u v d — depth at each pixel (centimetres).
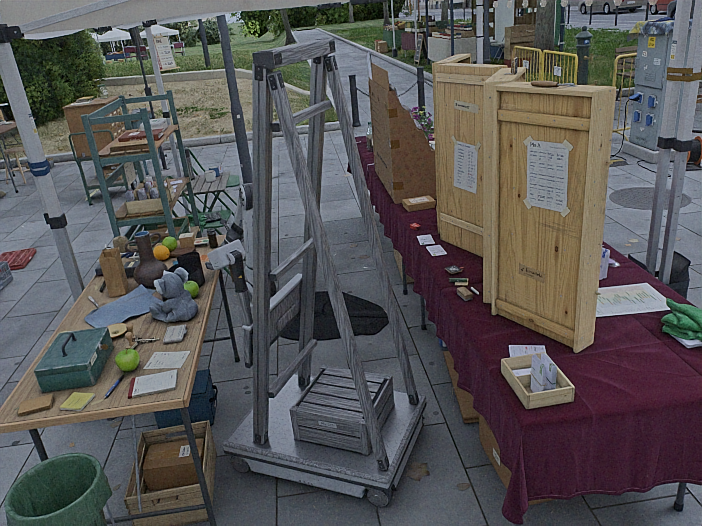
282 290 246.0
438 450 256.7
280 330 244.9
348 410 237.5
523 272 197.7
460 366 211.0
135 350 202.9
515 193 190.0
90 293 265.7
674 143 283.4
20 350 374.4
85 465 180.0
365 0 239.2
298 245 496.3
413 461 252.0
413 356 326.0
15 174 863.6
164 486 248.0
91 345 203.3
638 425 163.9
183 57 1687.5
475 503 228.2
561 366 181.7
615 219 483.0
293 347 346.7
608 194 540.6
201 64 1419.6
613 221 479.5
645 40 603.2
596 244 175.4
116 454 274.2
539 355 180.6
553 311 192.1
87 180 785.9
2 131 738.8
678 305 197.1
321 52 201.2
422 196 336.7
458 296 230.1
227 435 279.2
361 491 228.4
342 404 240.0
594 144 160.2
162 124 361.8
